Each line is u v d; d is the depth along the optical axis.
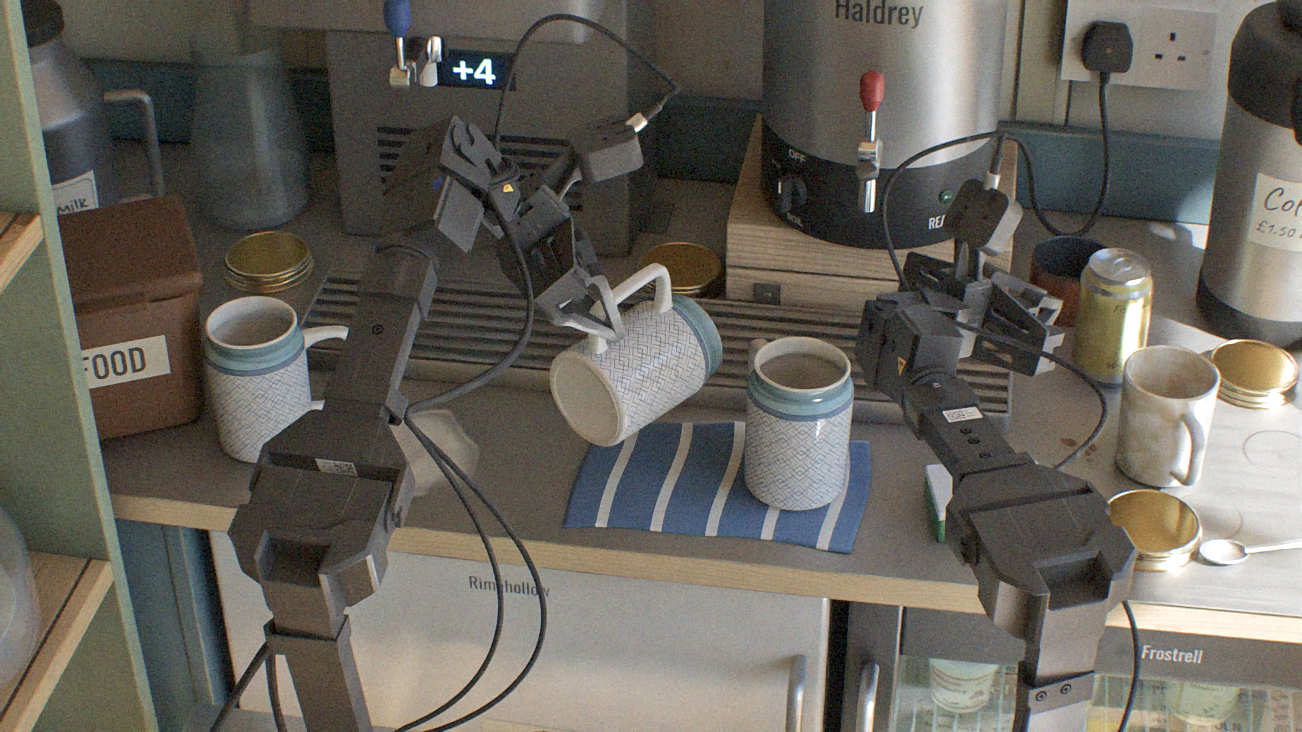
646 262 2.024
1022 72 2.061
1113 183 2.097
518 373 1.877
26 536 1.767
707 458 1.800
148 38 2.227
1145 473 1.751
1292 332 1.905
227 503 1.760
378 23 1.742
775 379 1.752
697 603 1.775
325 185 2.190
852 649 1.774
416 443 1.823
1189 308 1.981
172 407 1.831
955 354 1.509
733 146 2.153
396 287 1.448
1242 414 1.841
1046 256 1.996
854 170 1.837
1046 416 1.844
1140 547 1.668
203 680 1.921
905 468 1.787
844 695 1.807
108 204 2.013
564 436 1.830
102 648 1.828
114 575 1.774
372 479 1.388
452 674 1.875
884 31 1.755
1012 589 1.294
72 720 1.893
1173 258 2.054
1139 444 1.739
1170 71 2.001
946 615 1.734
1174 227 2.102
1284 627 1.634
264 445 1.386
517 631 1.830
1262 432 1.819
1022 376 1.894
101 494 1.730
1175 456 1.734
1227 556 1.680
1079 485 1.369
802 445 1.693
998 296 1.644
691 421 1.845
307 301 2.010
